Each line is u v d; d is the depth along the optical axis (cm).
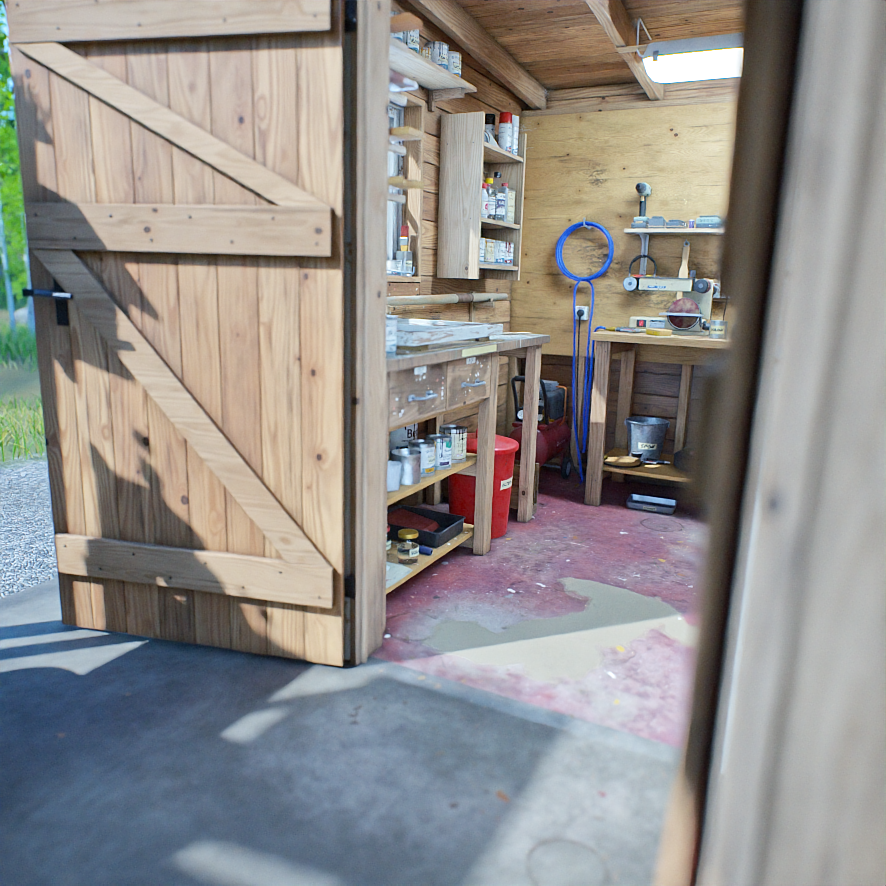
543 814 157.7
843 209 52.7
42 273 207.6
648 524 351.7
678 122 381.7
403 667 215.5
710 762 95.3
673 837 72.2
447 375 254.4
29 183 202.6
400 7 298.4
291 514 205.8
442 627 240.8
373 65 185.2
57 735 179.1
